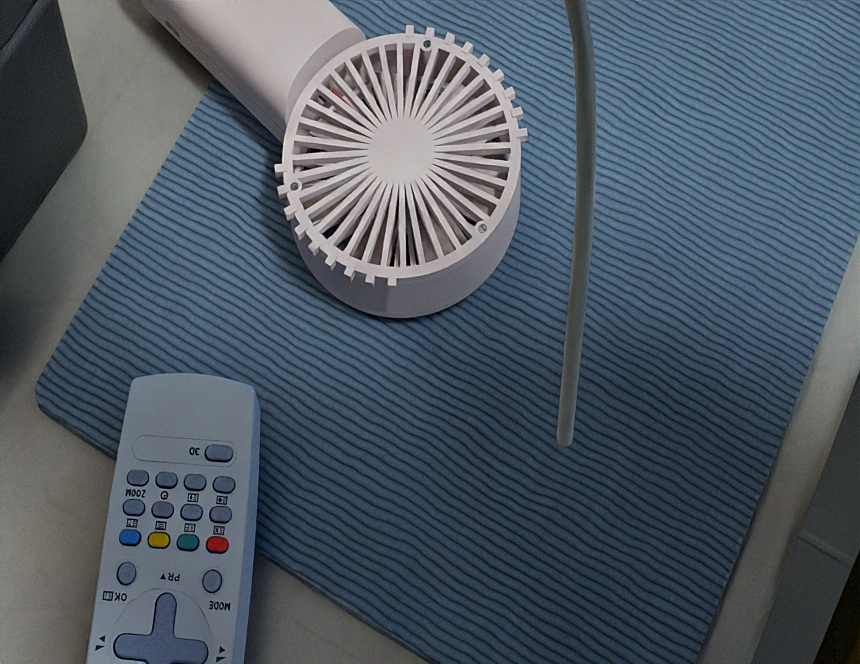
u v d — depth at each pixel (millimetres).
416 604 619
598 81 711
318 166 691
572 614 616
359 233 651
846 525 1448
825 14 723
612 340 661
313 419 650
